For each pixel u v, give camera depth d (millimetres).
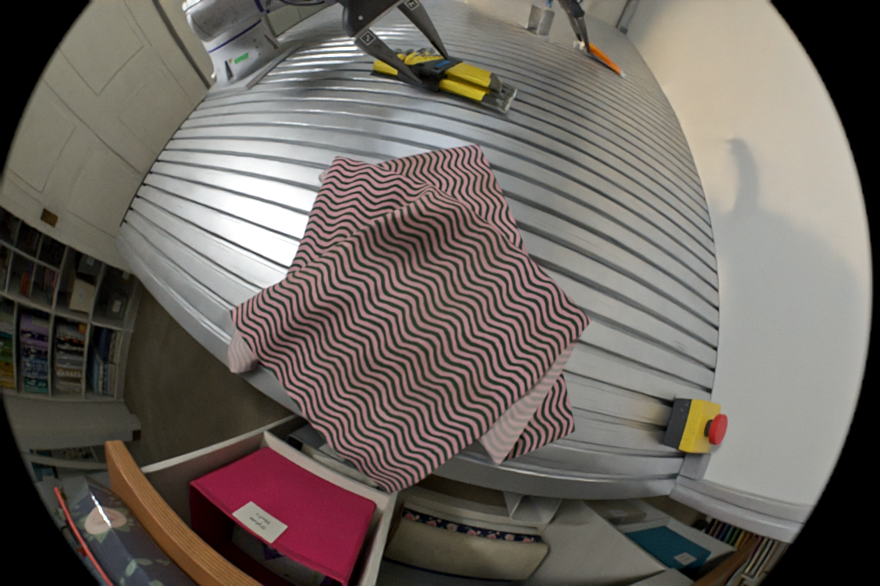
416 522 606
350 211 264
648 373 226
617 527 402
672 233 275
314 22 481
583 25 313
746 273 188
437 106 323
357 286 241
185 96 693
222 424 890
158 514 84
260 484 338
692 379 219
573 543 495
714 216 276
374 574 214
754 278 168
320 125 317
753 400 119
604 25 582
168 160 331
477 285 249
